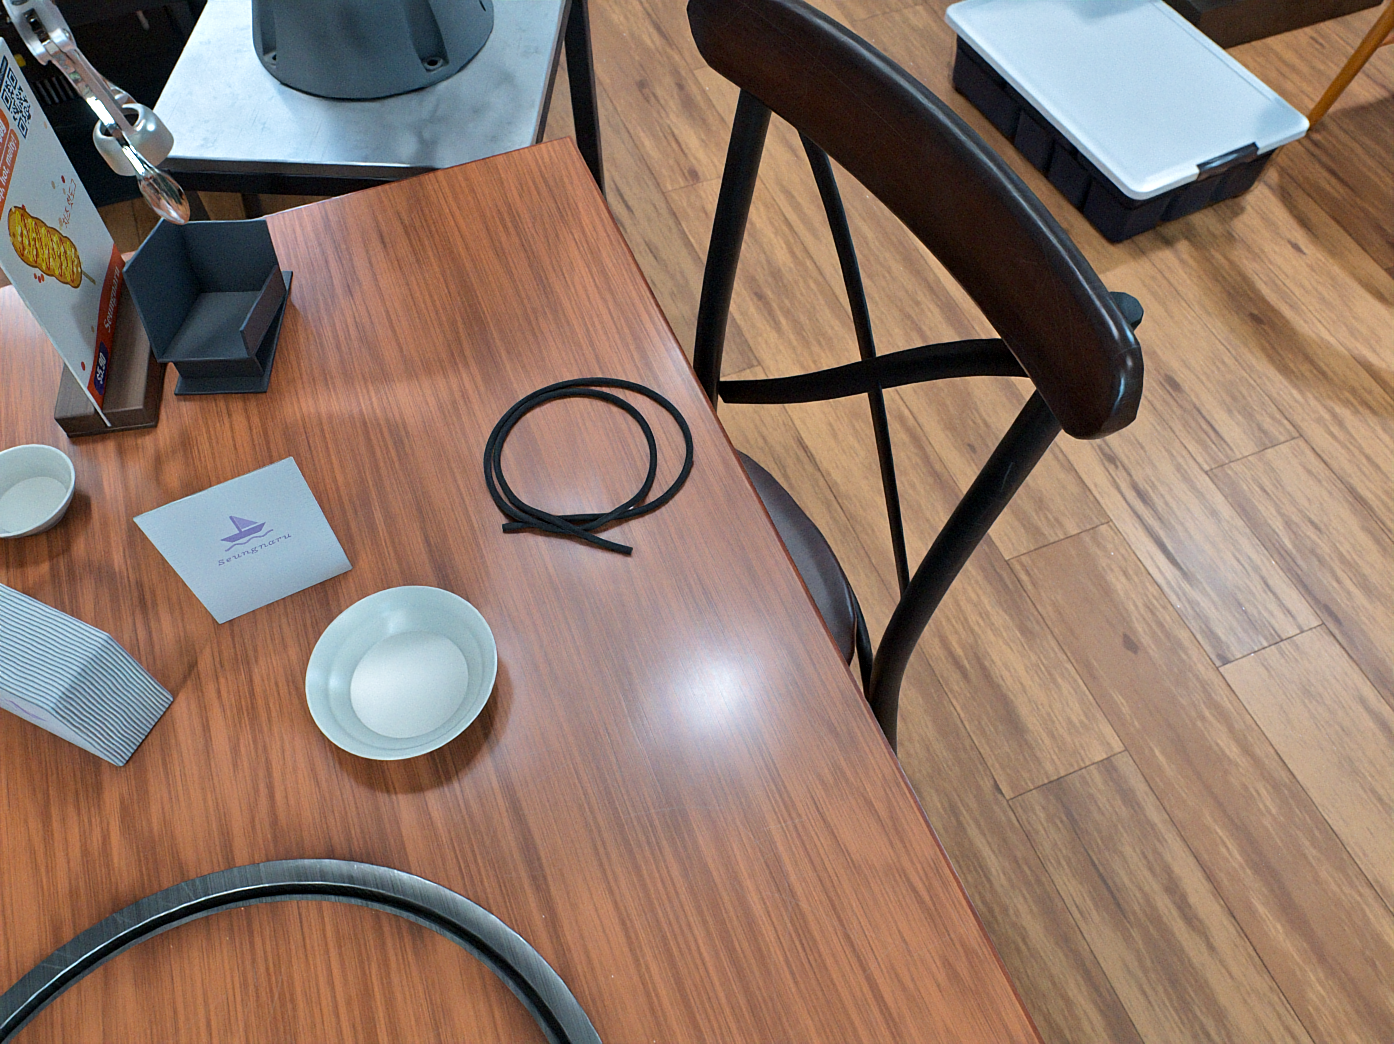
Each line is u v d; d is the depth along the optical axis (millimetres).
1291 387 1758
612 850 635
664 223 1960
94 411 775
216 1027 587
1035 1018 1269
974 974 598
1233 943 1312
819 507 1641
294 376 821
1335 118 2104
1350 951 1306
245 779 658
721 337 1066
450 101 1058
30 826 643
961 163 713
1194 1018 1268
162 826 643
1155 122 1857
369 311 856
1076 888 1346
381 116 1047
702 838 638
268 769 661
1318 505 1639
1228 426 1717
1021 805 1401
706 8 843
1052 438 735
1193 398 1747
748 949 606
